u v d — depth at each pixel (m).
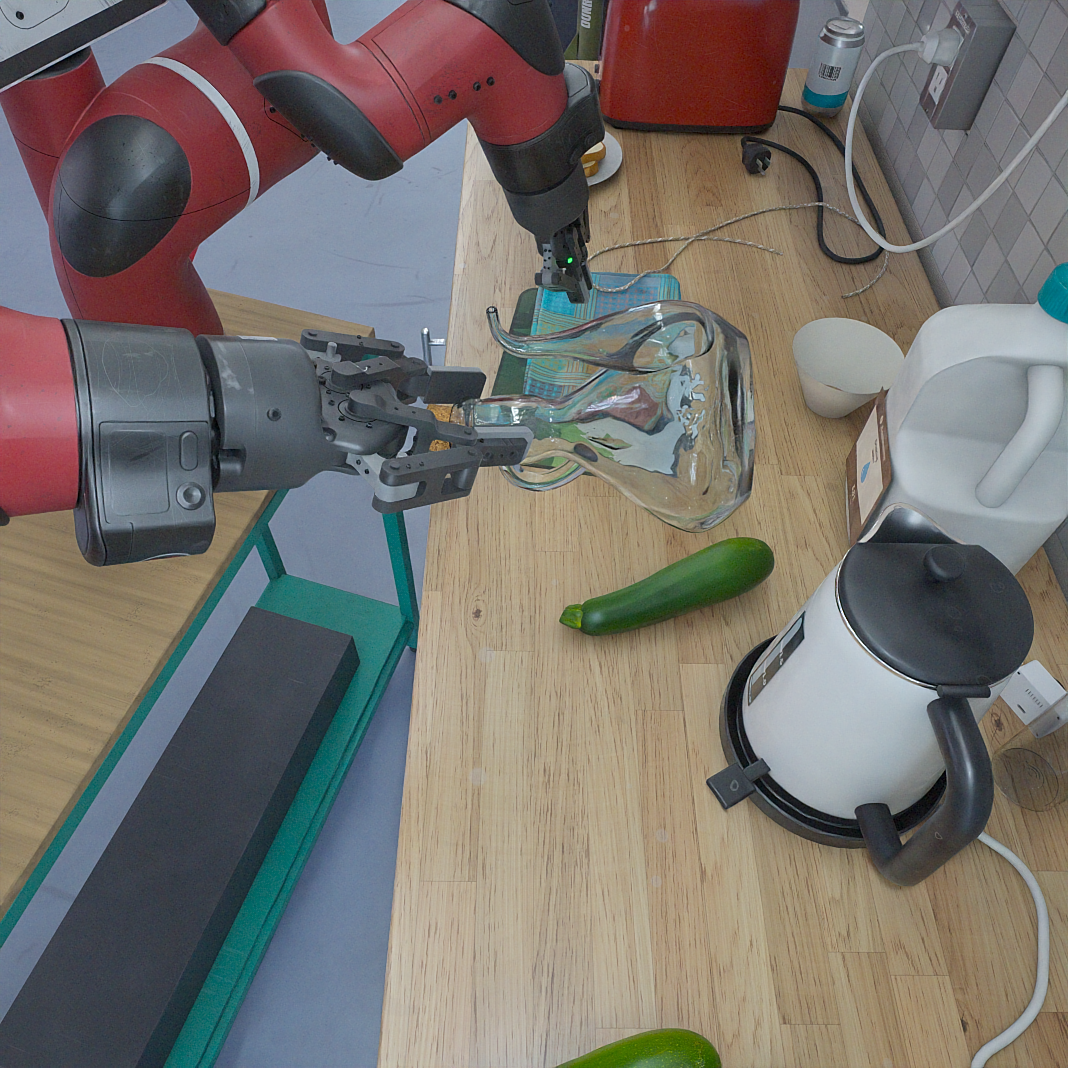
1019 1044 0.575
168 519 0.365
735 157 1.222
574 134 0.712
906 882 0.548
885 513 0.571
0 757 0.744
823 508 0.844
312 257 2.526
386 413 0.427
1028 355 0.626
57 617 0.827
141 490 0.359
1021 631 0.510
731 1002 0.583
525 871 0.630
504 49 0.614
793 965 0.599
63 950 1.188
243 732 1.385
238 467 0.392
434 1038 0.565
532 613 0.761
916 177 1.138
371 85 0.590
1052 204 0.845
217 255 2.516
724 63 1.170
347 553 1.903
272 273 2.476
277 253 2.532
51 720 0.765
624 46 1.161
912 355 0.713
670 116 1.229
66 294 0.791
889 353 0.898
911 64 1.160
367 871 1.503
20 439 0.328
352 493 2.004
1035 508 0.695
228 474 0.390
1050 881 0.639
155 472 0.362
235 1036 1.349
